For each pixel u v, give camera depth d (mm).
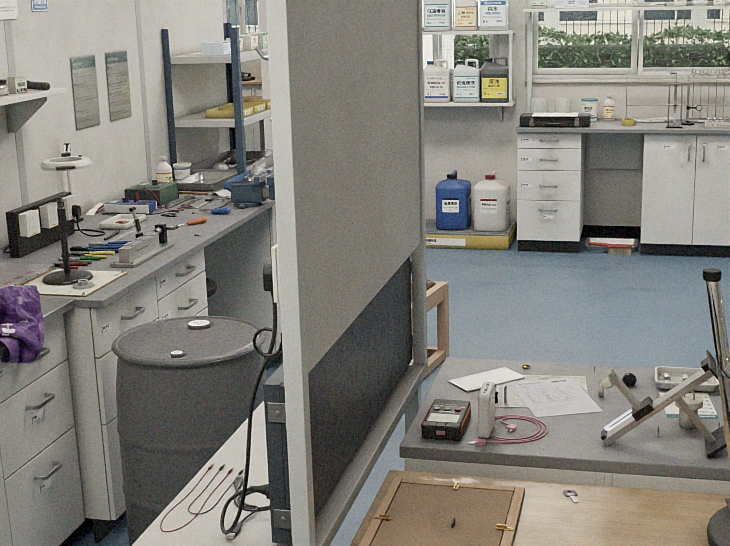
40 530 3308
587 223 7826
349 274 1924
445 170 7978
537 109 7710
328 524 1852
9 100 3805
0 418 3077
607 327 5761
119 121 5065
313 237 1701
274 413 1709
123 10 5060
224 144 6368
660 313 5978
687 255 7224
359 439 2141
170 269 3945
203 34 6002
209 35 6086
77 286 3504
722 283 6536
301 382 1652
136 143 5247
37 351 3100
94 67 4803
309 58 1648
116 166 5053
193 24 5862
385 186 2176
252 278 5140
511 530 1850
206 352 3236
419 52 2445
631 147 7569
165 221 4534
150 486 3275
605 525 1882
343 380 2007
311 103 1666
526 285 6615
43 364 3298
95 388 3471
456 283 6704
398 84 2261
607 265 7031
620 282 6622
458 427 2174
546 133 7177
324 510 1903
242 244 5109
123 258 3792
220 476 2048
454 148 7922
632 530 1861
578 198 7233
